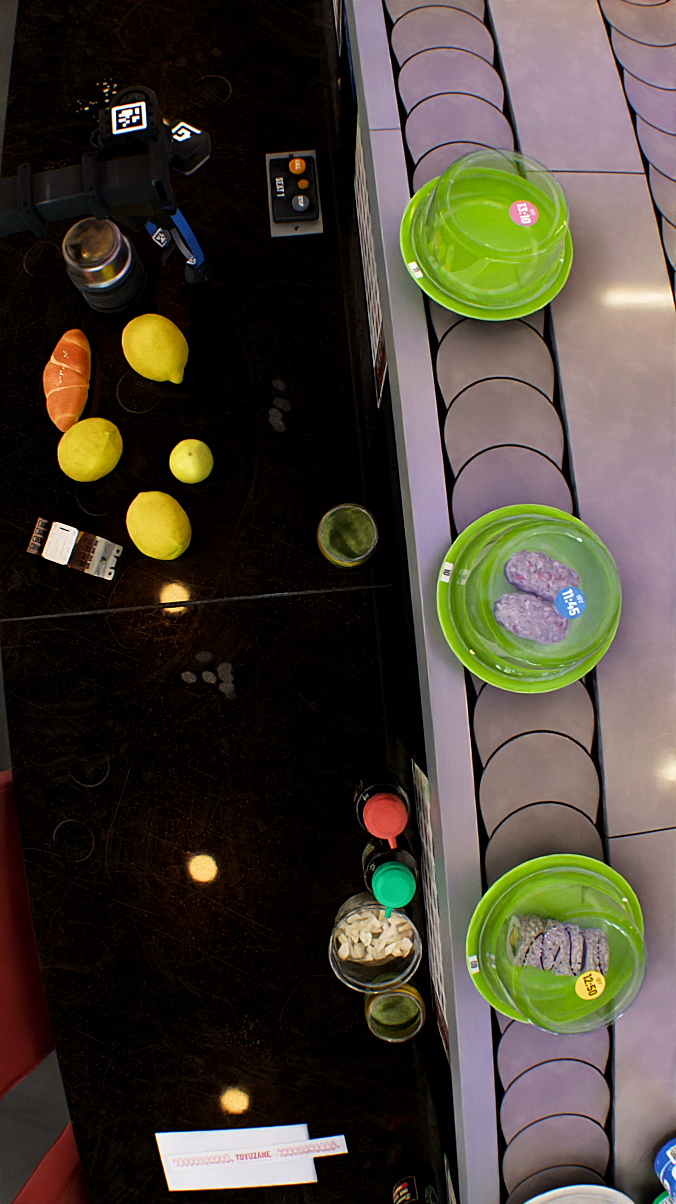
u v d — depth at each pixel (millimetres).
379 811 786
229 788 930
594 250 640
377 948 877
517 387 635
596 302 637
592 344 635
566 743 618
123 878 920
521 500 629
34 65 983
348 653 943
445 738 612
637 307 638
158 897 919
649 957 605
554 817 615
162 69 986
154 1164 895
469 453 630
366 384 963
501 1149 605
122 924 916
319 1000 916
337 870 927
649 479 629
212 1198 894
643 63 660
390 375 684
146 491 949
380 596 948
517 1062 601
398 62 653
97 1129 896
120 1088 901
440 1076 999
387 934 879
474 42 656
